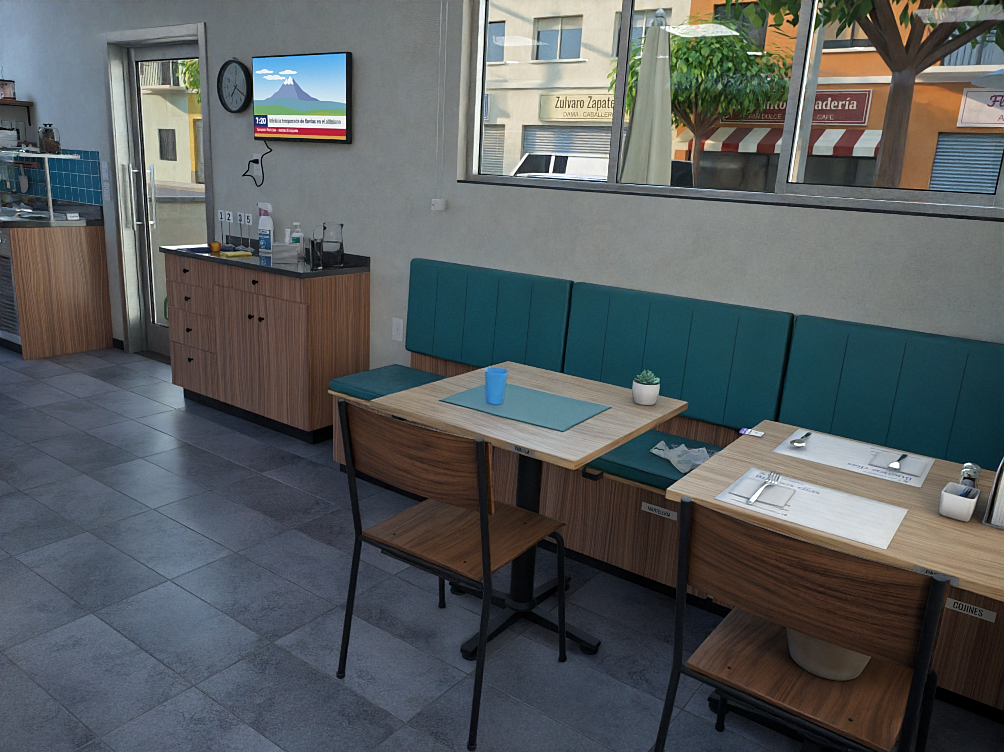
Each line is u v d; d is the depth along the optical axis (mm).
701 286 2973
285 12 4027
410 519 2202
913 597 1283
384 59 3694
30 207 5866
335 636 2396
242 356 4083
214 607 2515
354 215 4000
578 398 2401
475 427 2082
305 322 3734
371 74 3758
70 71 5365
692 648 2437
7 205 6205
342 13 3797
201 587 2623
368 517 3206
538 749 1976
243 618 2462
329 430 4057
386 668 2258
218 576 2697
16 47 5746
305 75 3936
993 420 2425
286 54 4079
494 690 2189
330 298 3817
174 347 4452
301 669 2233
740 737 2059
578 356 3275
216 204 4667
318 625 2447
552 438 2030
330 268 3832
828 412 2712
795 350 2751
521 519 2241
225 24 4322
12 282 5094
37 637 2310
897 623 1314
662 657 2382
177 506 3208
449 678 2230
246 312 3994
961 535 1591
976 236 2419
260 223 4278
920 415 2544
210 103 4526
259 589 2631
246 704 2078
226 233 4661
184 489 3372
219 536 2978
